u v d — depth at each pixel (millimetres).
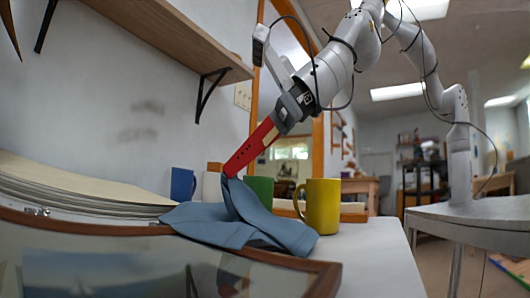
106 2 482
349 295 151
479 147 2407
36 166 256
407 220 618
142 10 535
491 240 215
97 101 518
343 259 246
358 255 255
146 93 685
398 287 145
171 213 327
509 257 833
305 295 131
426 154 3676
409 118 5119
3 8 127
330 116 2914
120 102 592
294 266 190
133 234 200
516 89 2782
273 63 369
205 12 976
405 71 3158
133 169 613
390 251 249
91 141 491
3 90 235
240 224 287
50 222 116
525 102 3019
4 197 109
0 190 106
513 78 2459
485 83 2946
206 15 982
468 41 2089
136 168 624
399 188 4573
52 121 380
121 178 569
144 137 665
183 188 624
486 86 3041
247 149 333
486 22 1665
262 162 8448
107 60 553
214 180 554
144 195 416
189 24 616
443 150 4394
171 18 577
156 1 509
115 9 515
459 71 2812
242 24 1245
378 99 4364
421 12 1939
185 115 839
